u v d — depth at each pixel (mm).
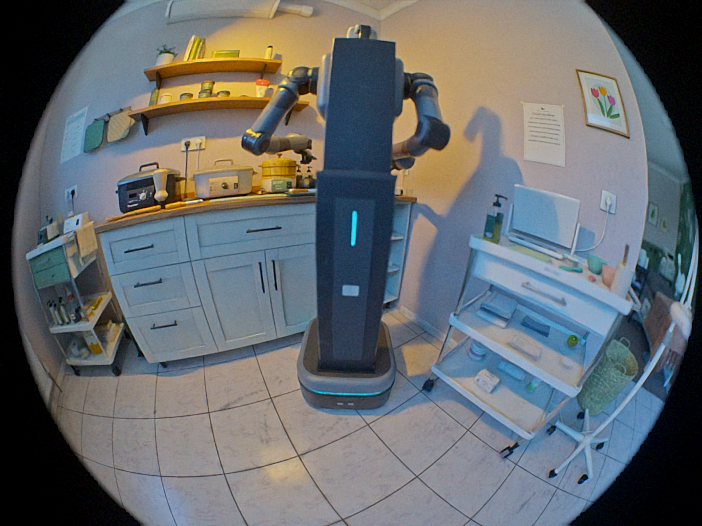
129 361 692
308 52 1003
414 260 1432
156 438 384
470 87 805
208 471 373
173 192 732
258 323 1019
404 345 1251
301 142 873
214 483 332
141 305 627
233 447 528
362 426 731
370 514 335
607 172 366
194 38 478
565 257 547
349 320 674
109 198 638
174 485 221
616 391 292
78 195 442
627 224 323
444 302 1257
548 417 366
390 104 469
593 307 309
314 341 917
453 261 1167
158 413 513
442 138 501
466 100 857
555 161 577
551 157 589
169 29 364
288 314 1106
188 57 540
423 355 1163
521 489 262
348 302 650
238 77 863
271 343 1187
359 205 549
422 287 1402
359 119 484
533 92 537
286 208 918
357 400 753
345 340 705
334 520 305
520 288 521
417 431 695
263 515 270
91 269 623
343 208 551
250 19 663
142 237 583
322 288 634
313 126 1259
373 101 466
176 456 362
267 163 1004
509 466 407
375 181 530
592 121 340
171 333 750
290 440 631
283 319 1089
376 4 888
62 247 274
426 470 505
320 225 568
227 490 326
